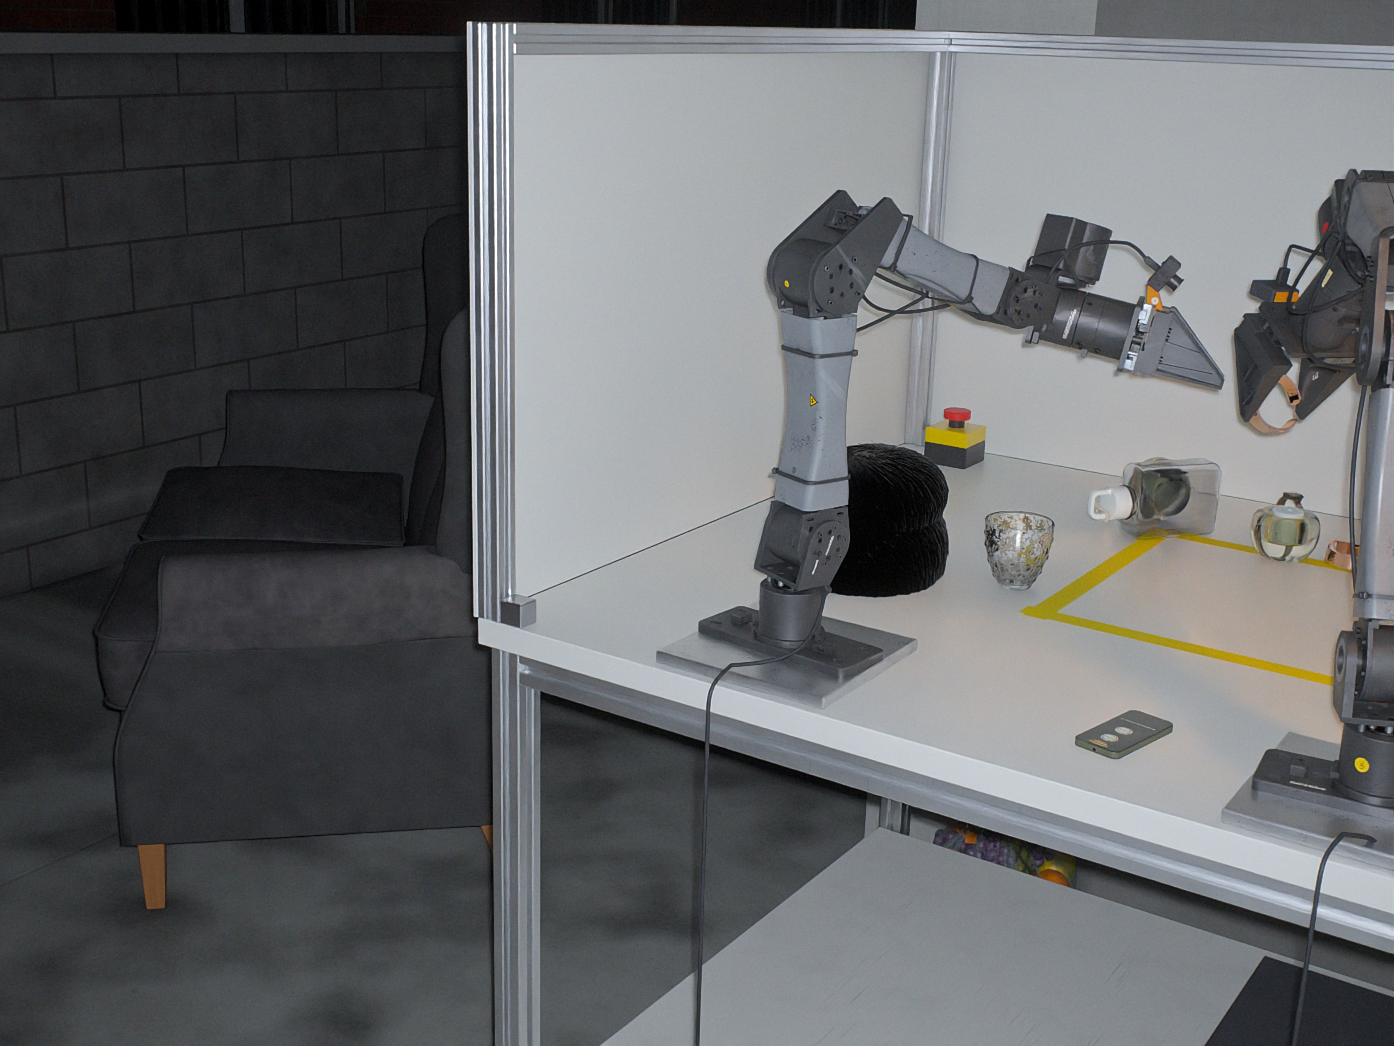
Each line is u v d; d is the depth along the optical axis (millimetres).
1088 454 2461
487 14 7833
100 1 6100
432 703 2844
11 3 5808
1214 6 2414
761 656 1681
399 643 2791
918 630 1804
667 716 1699
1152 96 2290
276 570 2714
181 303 4668
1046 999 2287
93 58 4291
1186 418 2365
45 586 4451
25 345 4279
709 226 2036
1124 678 1688
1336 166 2177
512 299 1708
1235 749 1529
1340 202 1663
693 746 3594
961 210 2487
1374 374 1385
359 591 2728
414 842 3148
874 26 10921
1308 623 1860
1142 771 1479
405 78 5234
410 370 5498
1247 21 2393
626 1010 2638
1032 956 2391
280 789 2841
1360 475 2248
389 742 2851
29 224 4225
